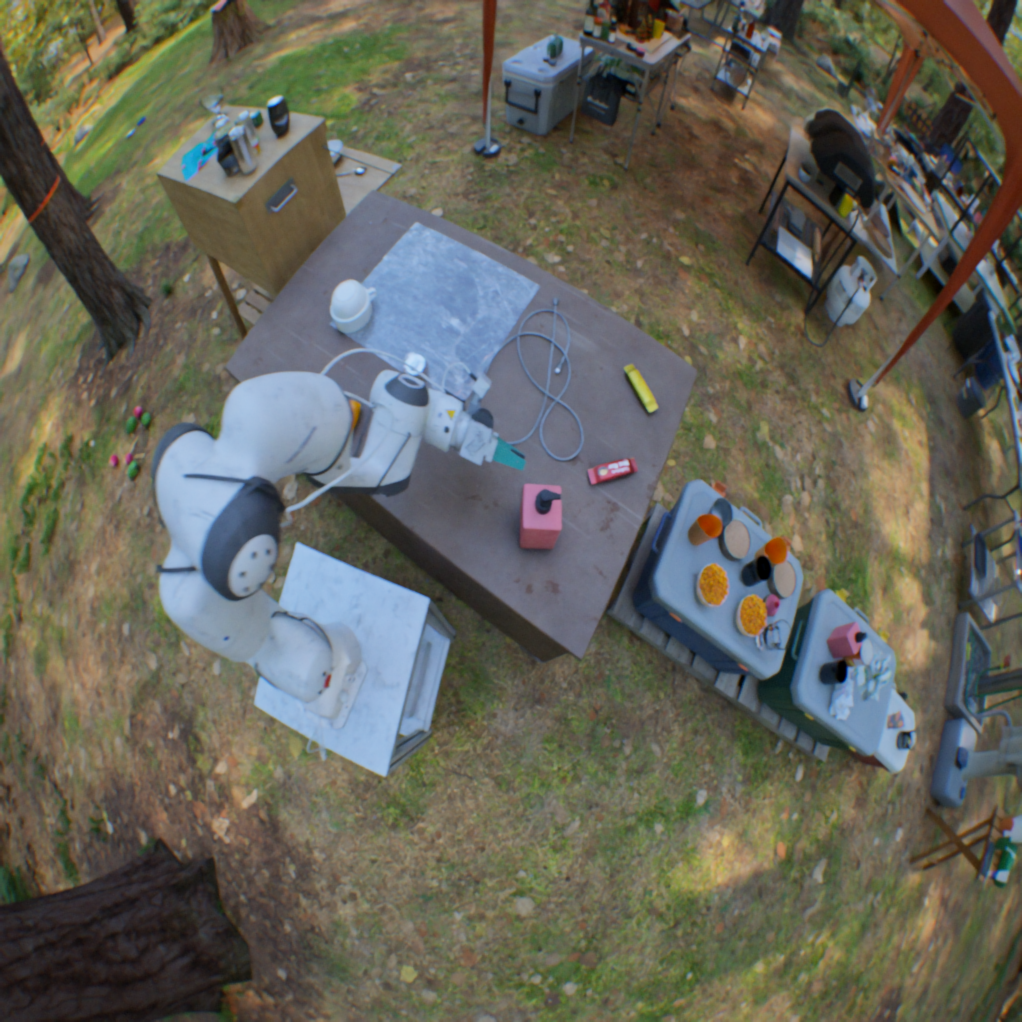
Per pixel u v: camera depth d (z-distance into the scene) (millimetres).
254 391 408
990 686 1418
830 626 1305
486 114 2367
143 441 1916
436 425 799
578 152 2678
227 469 393
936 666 1686
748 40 2630
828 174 1648
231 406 403
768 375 2170
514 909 1403
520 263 1189
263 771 1504
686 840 1492
